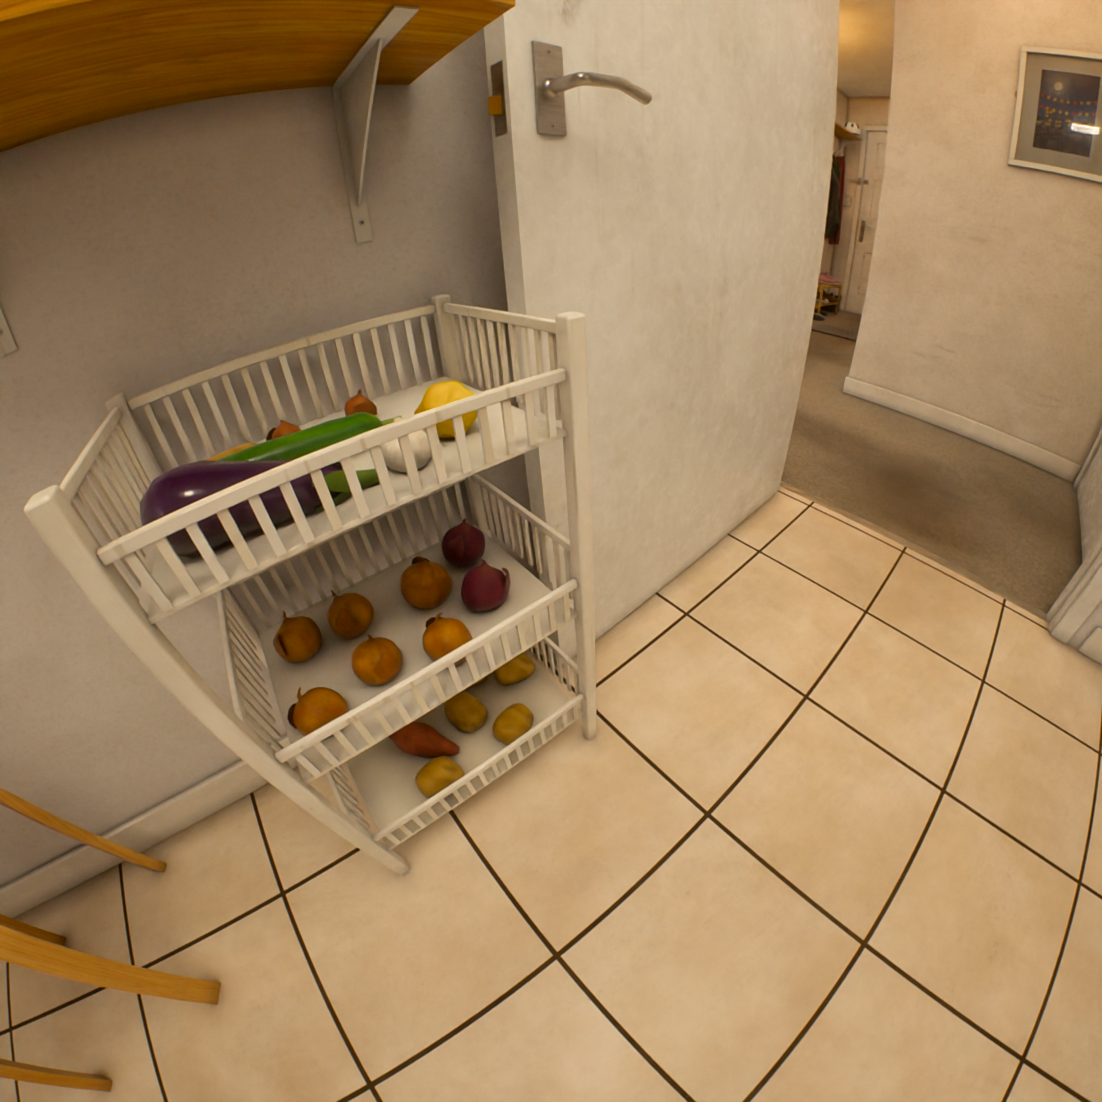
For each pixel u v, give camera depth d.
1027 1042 0.269
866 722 0.786
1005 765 0.644
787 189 0.793
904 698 0.815
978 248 1.433
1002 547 1.170
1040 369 1.433
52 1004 0.289
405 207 0.502
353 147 0.407
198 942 0.462
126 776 0.520
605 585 0.937
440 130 0.474
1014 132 1.064
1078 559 1.081
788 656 0.944
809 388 2.328
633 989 0.469
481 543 0.677
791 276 0.950
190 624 0.536
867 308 1.979
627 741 0.814
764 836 0.640
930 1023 0.347
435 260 0.564
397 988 0.463
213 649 0.574
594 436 0.717
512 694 0.801
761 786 0.714
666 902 0.571
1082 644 0.799
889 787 0.669
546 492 0.697
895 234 1.694
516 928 0.548
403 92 0.420
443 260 0.572
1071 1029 0.253
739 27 0.511
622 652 0.990
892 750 0.727
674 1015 0.434
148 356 0.383
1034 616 0.930
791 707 0.839
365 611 0.571
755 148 0.672
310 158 0.400
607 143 0.486
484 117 0.498
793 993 0.434
